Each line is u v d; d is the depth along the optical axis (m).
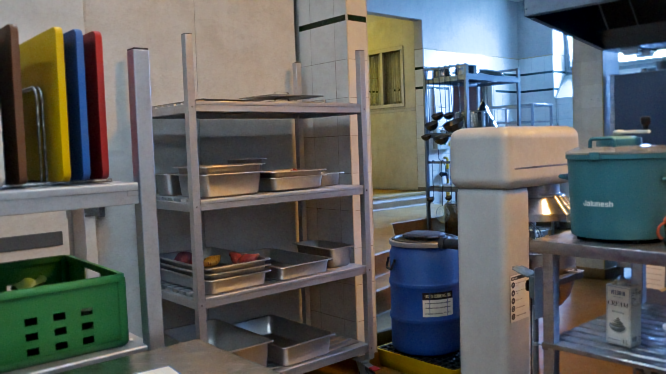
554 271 2.121
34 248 2.636
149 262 1.315
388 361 3.524
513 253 2.472
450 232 6.189
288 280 2.884
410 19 7.654
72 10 2.711
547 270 2.131
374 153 8.489
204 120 3.239
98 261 2.899
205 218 3.258
